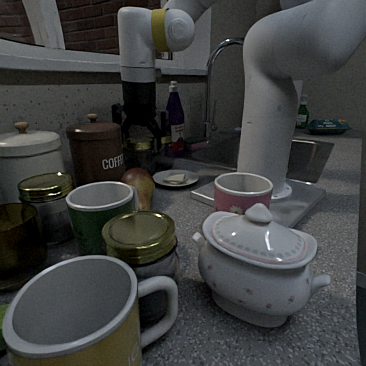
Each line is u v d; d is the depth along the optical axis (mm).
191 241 391
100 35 1978
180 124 793
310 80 1313
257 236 228
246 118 462
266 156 458
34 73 514
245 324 259
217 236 246
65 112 587
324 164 744
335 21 322
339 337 247
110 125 524
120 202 303
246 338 245
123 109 600
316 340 244
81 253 325
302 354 231
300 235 253
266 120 435
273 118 431
